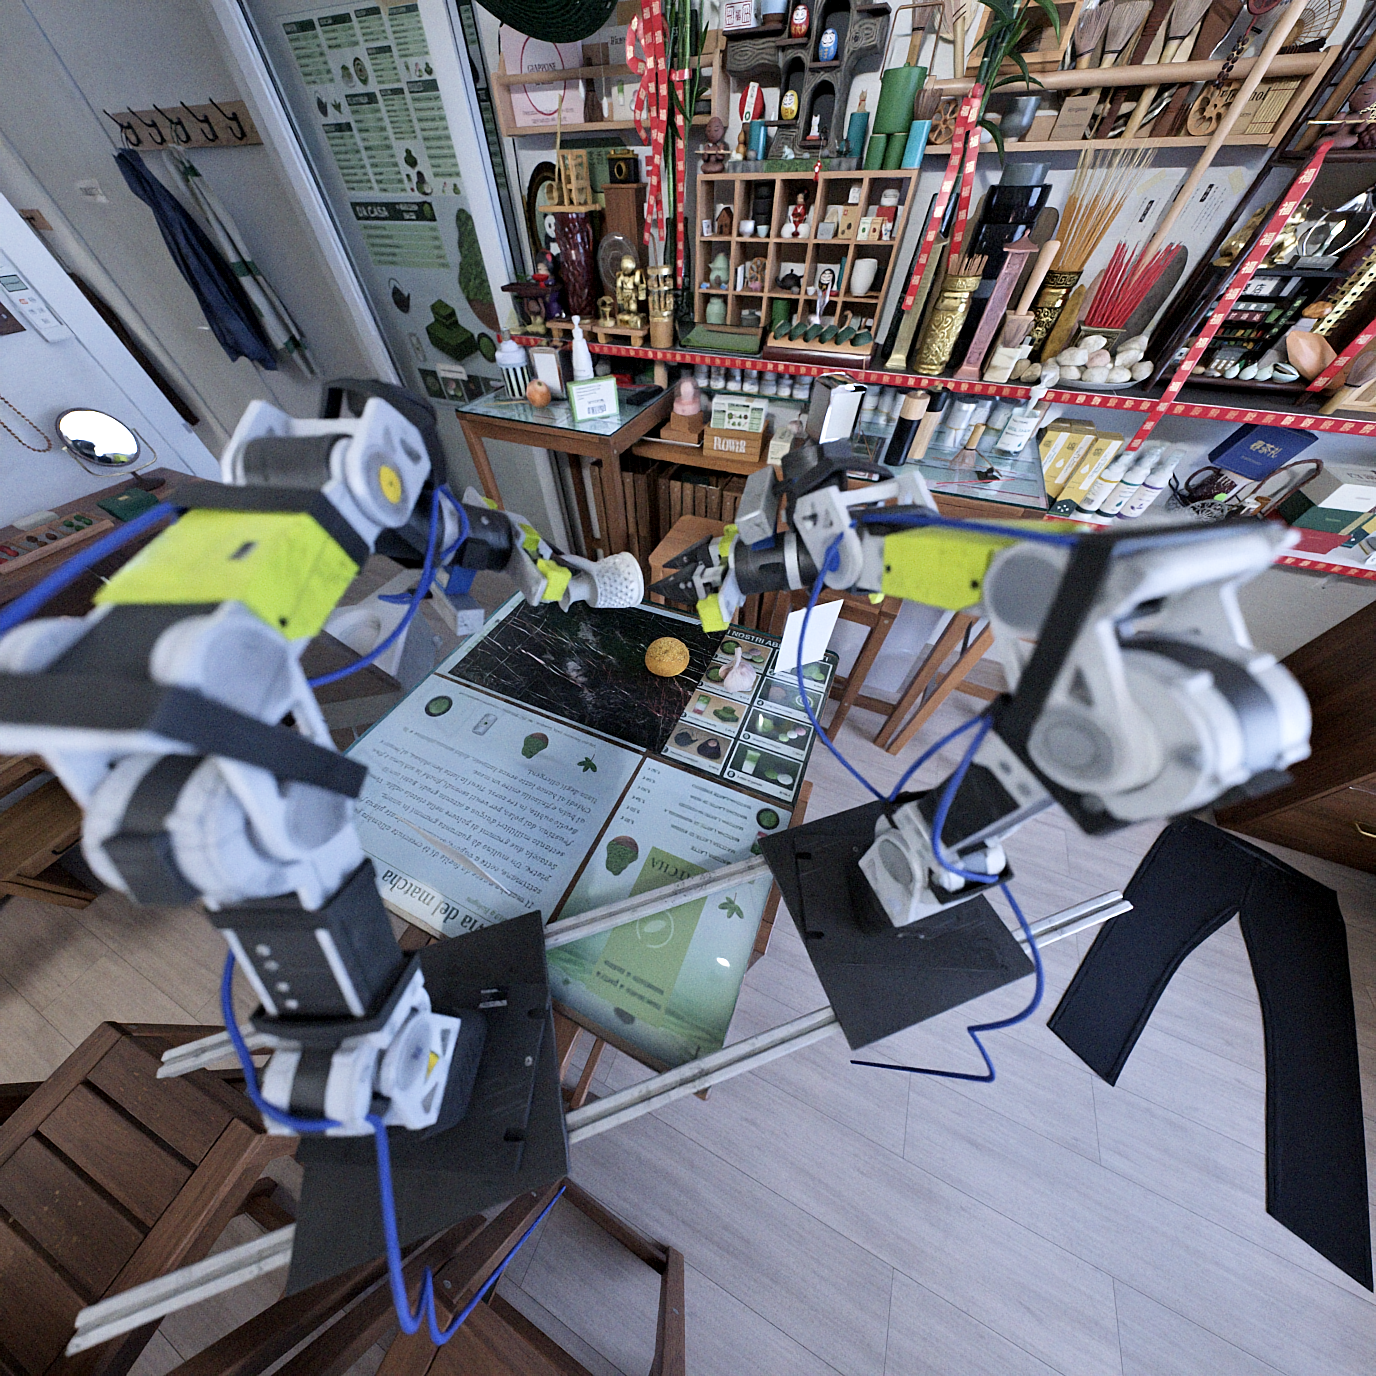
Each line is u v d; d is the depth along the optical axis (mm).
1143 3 838
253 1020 256
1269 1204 1027
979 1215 1028
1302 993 1277
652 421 1542
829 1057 1213
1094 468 1250
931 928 391
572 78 1194
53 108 1960
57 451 1367
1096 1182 1057
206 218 1951
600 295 1609
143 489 1445
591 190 1407
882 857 376
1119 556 172
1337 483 1116
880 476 376
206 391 2978
